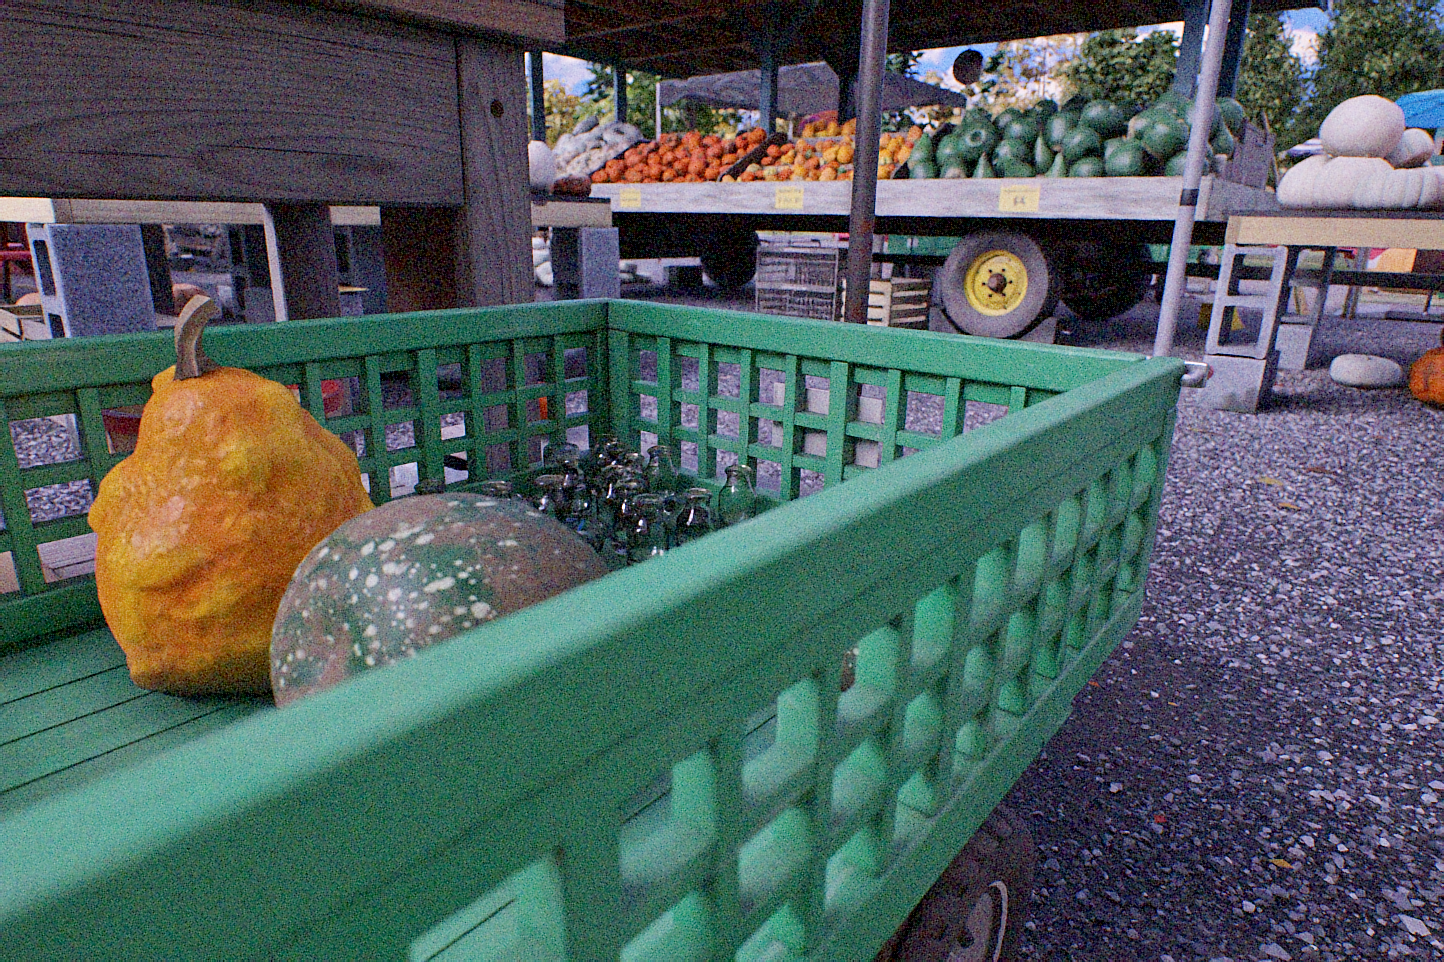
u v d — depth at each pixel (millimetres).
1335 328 5912
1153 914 815
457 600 348
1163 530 1840
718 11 5955
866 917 329
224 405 459
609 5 5918
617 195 5946
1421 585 1587
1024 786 1000
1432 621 1442
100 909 113
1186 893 842
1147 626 1410
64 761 447
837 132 5684
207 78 724
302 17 772
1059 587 472
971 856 537
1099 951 772
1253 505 2042
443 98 893
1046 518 416
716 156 5835
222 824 124
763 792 256
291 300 1285
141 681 482
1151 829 927
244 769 131
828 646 262
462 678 158
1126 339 5078
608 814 196
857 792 317
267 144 771
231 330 624
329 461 499
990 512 342
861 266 761
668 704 202
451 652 167
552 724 173
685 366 3807
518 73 951
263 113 763
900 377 698
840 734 287
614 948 208
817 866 289
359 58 818
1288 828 936
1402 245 2674
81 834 116
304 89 786
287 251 1266
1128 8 6053
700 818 238
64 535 572
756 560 220
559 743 175
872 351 706
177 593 453
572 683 175
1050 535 419
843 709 301
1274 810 962
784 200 5077
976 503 328
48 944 109
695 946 248
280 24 759
